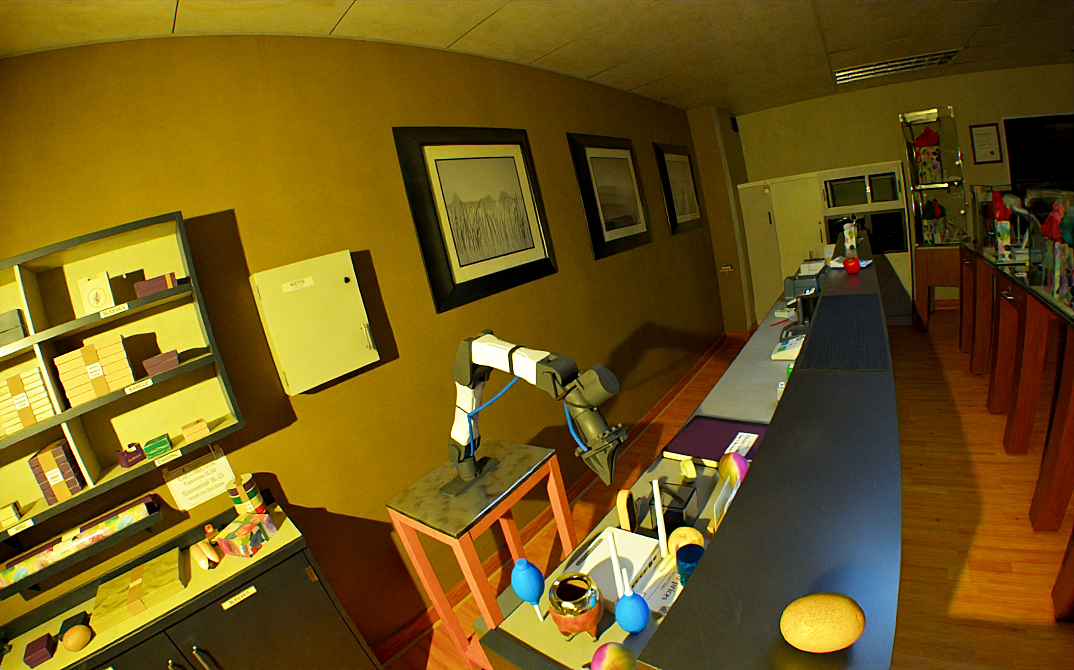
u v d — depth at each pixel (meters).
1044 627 0.695
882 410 0.641
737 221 4.148
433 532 1.014
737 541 0.480
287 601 0.940
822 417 0.689
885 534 0.397
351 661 1.054
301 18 1.136
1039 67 2.107
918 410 2.174
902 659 0.913
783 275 4.237
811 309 1.742
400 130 1.577
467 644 1.289
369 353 1.414
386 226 1.565
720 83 3.072
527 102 2.163
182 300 1.015
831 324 1.116
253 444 1.181
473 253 1.856
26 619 0.545
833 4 1.628
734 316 4.342
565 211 2.394
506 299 2.045
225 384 0.969
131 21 0.730
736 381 1.448
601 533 0.875
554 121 2.334
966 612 0.931
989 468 1.472
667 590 0.673
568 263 2.406
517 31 1.723
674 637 0.373
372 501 1.497
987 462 1.513
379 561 1.497
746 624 0.360
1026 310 1.291
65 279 0.746
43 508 0.588
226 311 1.128
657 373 3.215
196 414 1.041
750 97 3.627
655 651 0.362
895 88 3.226
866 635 0.292
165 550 0.917
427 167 1.666
